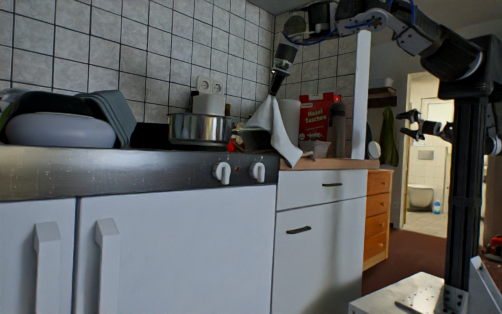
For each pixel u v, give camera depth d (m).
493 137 0.859
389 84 3.738
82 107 0.557
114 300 0.460
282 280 0.826
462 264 0.812
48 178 0.418
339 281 1.058
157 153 0.532
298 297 0.884
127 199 0.502
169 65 1.218
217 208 0.639
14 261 0.399
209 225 0.626
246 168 0.689
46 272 0.396
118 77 1.080
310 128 1.383
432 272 2.360
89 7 1.003
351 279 1.124
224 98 1.082
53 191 0.423
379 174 2.453
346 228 1.078
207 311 0.632
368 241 2.356
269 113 0.830
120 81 1.084
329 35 0.742
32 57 0.900
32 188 0.406
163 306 0.558
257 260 0.735
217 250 0.644
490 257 2.698
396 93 3.840
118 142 0.669
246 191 0.698
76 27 0.979
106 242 0.448
